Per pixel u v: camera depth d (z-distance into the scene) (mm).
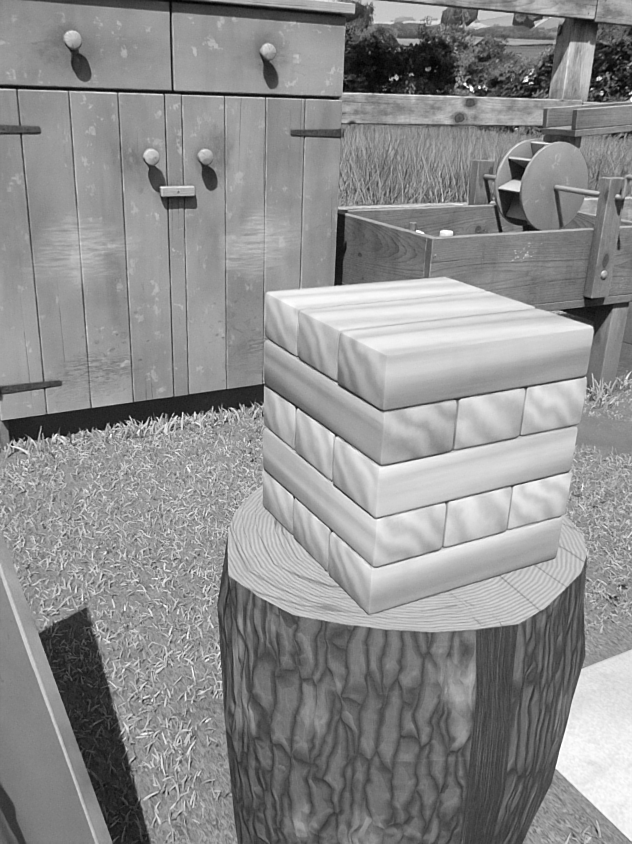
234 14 1670
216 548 1421
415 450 635
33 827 615
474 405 650
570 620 751
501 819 748
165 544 1427
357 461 651
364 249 2077
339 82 1828
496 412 664
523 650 687
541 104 2804
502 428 674
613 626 1249
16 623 752
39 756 665
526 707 714
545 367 674
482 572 724
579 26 2816
